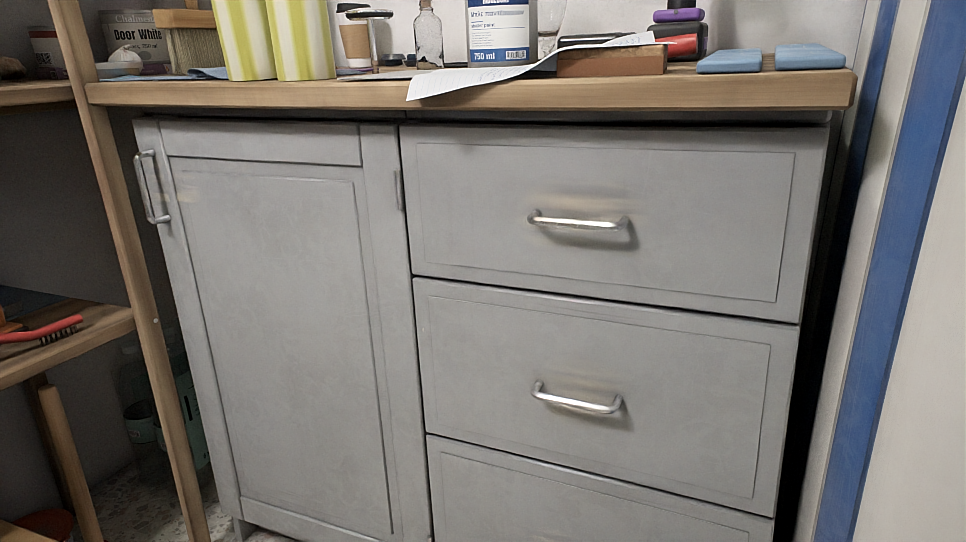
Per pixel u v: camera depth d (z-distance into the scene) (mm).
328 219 845
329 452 1002
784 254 617
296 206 861
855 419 521
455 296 797
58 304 1078
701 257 650
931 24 430
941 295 338
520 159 696
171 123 902
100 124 910
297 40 759
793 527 775
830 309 776
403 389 887
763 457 696
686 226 645
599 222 649
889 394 386
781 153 587
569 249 708
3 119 1164
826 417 678
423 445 909
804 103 530
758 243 622
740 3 937
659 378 715
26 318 1026
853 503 530
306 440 1015
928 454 353
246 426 1067
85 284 1329
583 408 729
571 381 765
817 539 586
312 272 889
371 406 929
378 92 694
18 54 1177
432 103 672
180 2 1368
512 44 829
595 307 720
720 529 747
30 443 1267
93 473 1393
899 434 374
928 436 351
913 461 364
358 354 905
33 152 1214
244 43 792
